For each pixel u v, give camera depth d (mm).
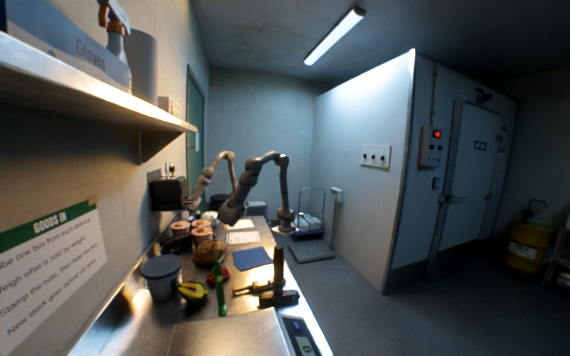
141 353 406
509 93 2300
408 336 1342
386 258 1806
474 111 1729
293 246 2683
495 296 1712
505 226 2393
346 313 1600
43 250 306
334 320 1521
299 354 397
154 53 471
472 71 2246
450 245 1990
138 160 729
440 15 1373
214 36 1924
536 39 1433
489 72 2192
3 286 235
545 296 1659
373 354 1209
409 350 1226
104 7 295
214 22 1672
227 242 1052
